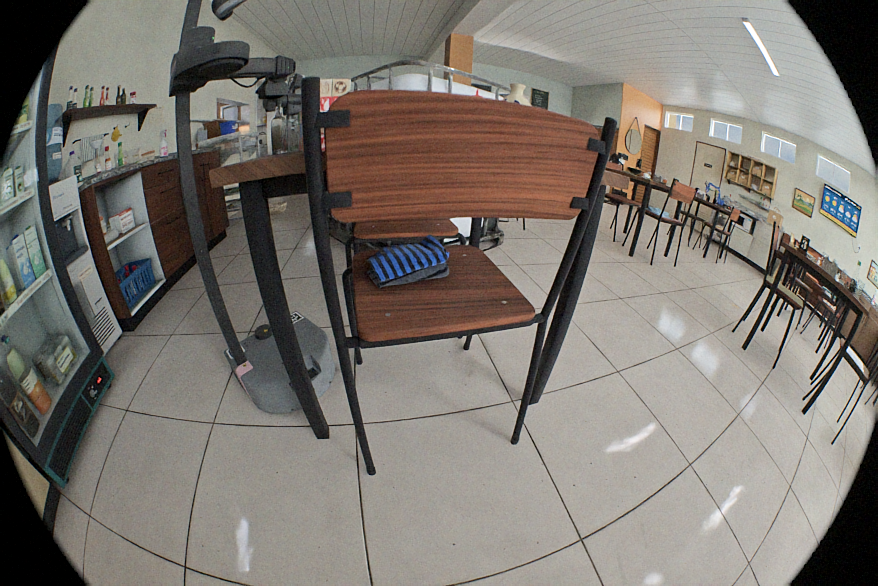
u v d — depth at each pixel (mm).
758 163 2429
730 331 1239
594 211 557
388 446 739
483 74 5245
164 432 584
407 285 629
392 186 334
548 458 705
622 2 1380
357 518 536
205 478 513
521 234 2484
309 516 516
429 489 629
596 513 528
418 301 575
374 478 644
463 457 719
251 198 384
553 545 470
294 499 548
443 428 806
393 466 683
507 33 3165
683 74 2368
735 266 2630
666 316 1391
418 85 1153
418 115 283
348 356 505
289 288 1475
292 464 639
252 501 507
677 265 2232
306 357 816
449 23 2911
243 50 323
